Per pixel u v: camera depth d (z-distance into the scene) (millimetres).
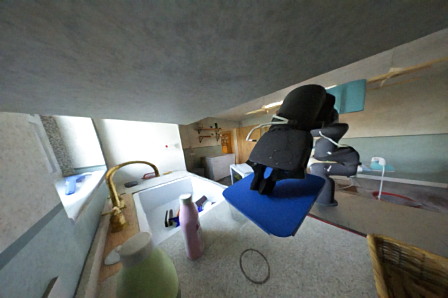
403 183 1832
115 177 907
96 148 782
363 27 65
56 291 163
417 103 1639
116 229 399
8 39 58
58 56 70
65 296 175
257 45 72
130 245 138
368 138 2030
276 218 143
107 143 868
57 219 215
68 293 192
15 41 59
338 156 491
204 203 837
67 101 133
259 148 216
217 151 3290
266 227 134
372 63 1143
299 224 132
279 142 190
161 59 78
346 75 1346
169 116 235
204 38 65
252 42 70
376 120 1927
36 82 94
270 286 224
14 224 142
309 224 372
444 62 1216
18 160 171
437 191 1540
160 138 1151
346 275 232
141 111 189
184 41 66
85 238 290
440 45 955
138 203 604
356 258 262
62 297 170
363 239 307
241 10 52
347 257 266
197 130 2742
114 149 898
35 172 195
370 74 1363
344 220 448
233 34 63
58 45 63
